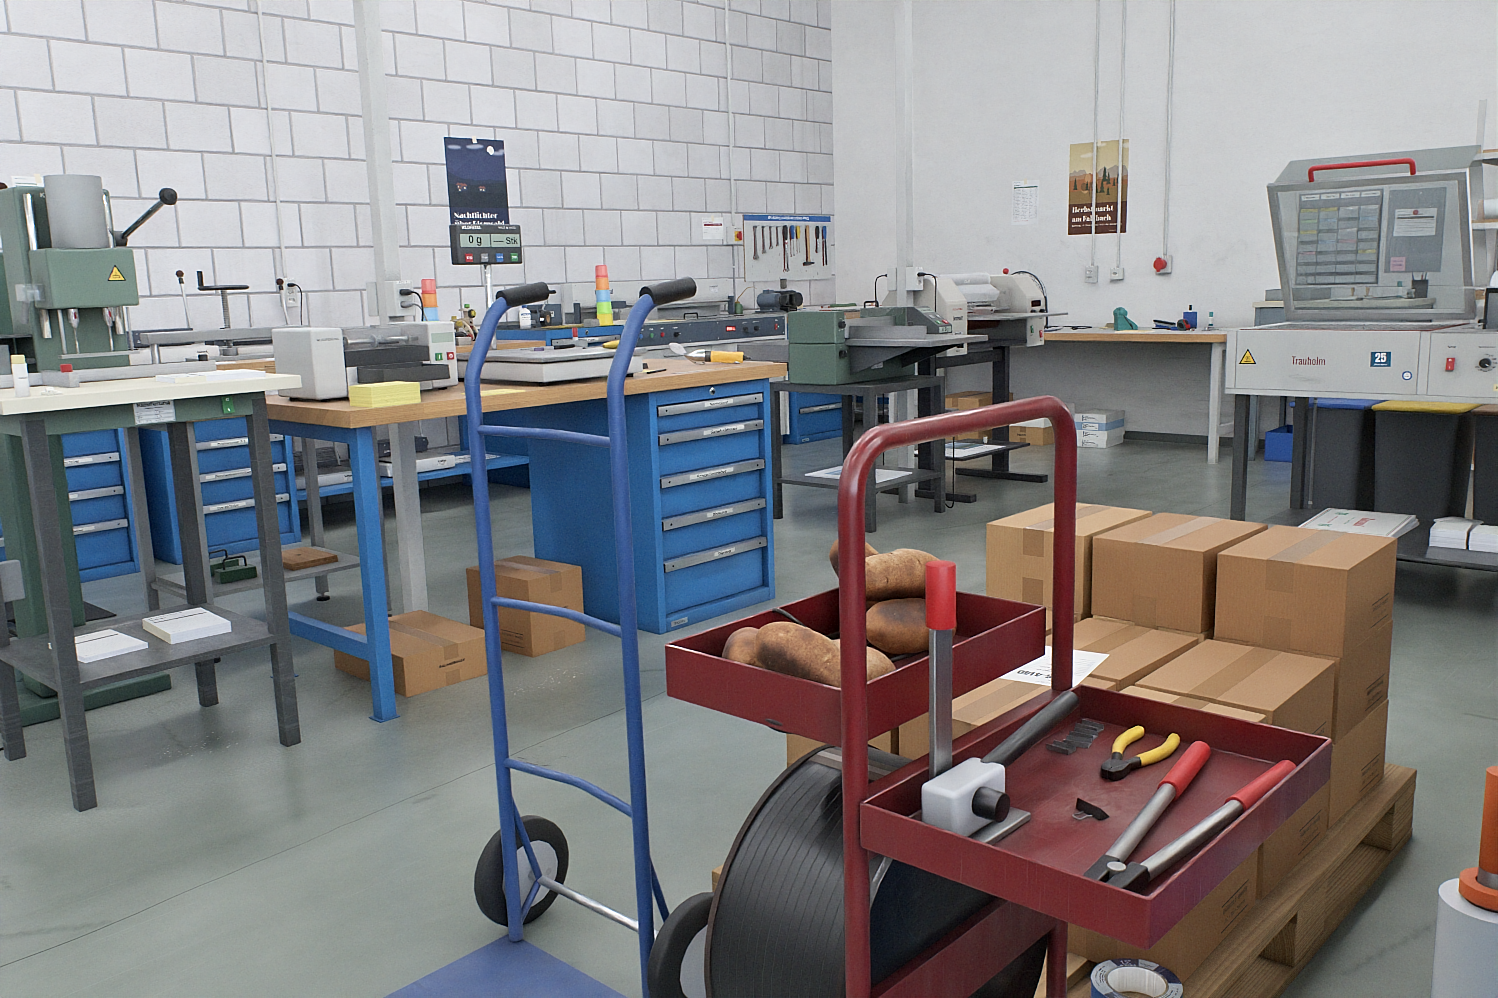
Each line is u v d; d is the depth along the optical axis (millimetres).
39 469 2656
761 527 4404
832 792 1371
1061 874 1005
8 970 2142
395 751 3098
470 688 3565
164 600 4712
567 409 4184
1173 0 7558
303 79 6341
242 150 6146
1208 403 7822
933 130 8882
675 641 1346
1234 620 2255
